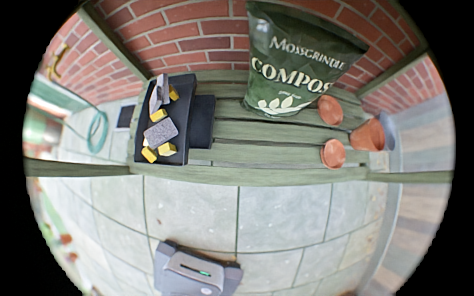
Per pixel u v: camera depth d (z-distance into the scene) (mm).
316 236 577
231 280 413
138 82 562
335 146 441
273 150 456
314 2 161
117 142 648
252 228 590
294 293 480
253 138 462
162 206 596
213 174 439
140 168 434
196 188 620
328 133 472
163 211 592
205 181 435
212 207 606
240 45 391
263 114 422
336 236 569
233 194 619
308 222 594
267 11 122
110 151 641
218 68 533
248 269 539
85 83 377
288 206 612
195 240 570
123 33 221
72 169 151
